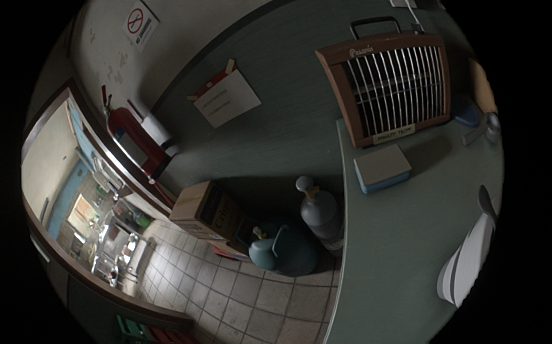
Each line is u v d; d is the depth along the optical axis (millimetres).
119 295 486
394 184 185
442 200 108
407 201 154
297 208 778
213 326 761
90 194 2388
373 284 116
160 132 623
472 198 57
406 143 207
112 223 1710
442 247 74
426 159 161
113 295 426
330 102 360
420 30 68
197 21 257
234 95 417
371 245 154
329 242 625
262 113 442
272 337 572
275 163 581
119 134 460
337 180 558
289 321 634
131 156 526
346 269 153
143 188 980
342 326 95
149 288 1388
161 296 1204
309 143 475
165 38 295
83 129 1006
